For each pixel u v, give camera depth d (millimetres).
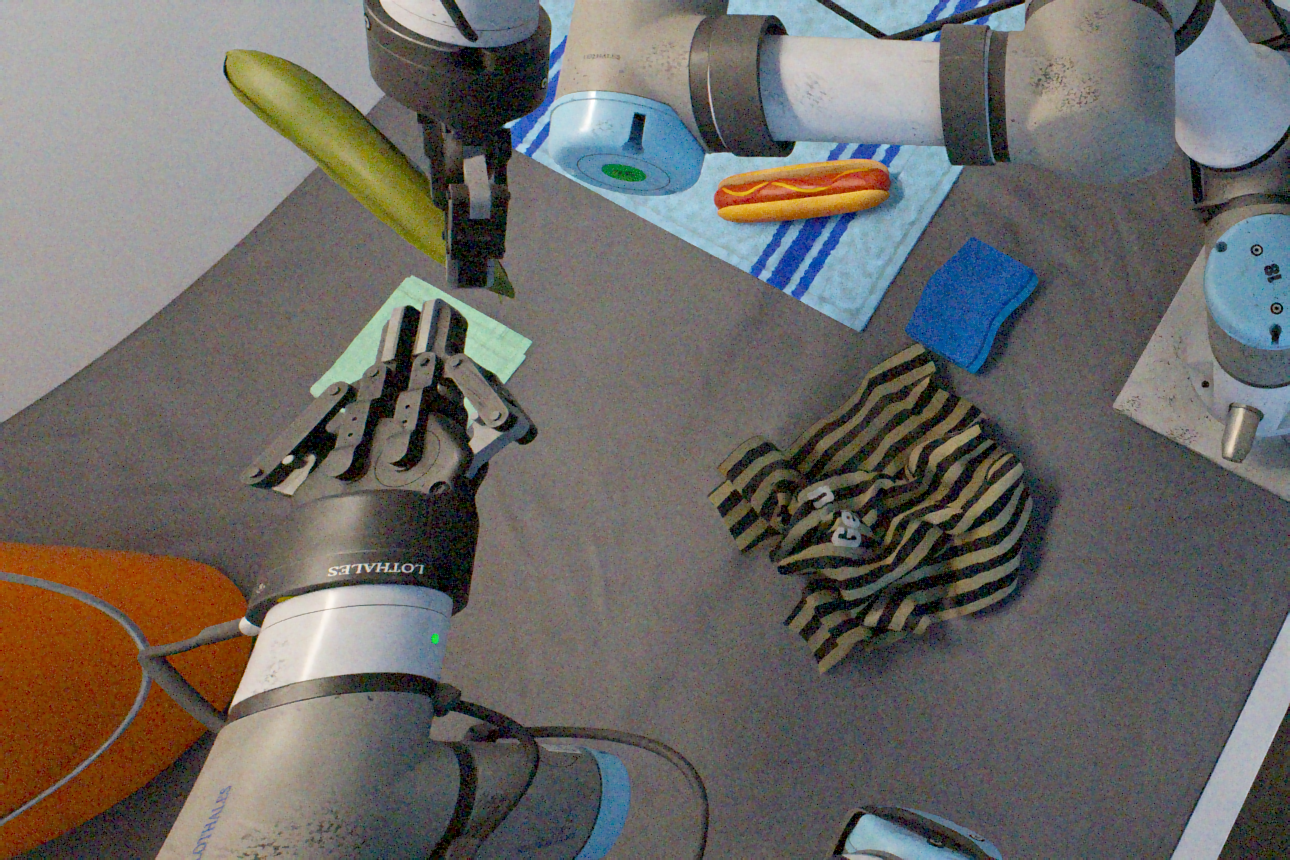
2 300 848
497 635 820
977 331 858
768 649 810
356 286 917
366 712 470
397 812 467
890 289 901
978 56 474
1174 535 827
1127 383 854
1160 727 783
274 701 464
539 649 815
